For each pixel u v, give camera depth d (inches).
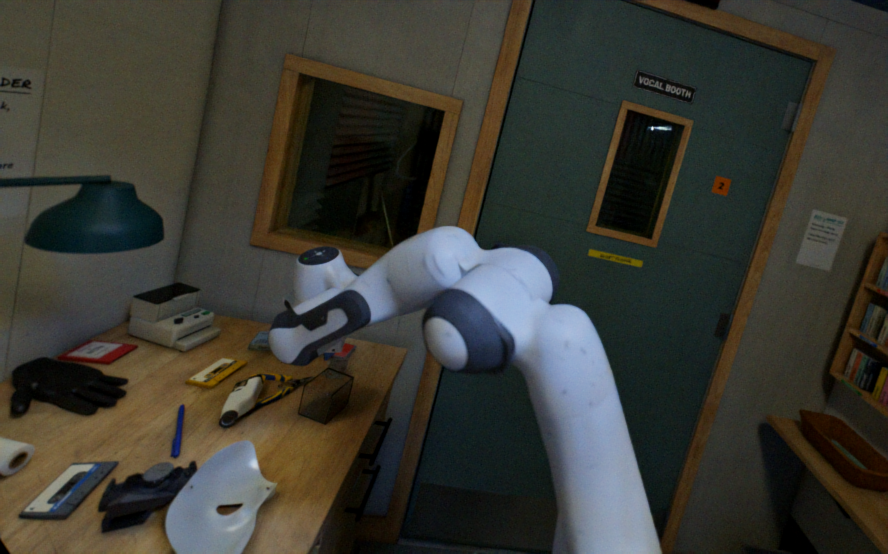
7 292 32.26
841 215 56.19
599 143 51.14
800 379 59.18
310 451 33.38
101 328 40.89
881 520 42.38
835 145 54.63
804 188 55.02
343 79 46.45
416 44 47.21
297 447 33.45
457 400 53.93
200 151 46.35
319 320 23.31
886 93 54.35
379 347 49.25
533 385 18.30
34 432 30.05
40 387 32.41
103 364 37.16
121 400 34.06
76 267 36.84
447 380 53.39
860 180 55.75
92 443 30.23
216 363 39.73
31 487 26.59
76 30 32.13
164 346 40.83
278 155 46.84
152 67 38.75
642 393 56.74
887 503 45.19
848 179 55.54
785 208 55.13
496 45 48.18
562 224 52.09
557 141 50.55
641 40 49.91
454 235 21.49
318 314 23.32
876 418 53.33
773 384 58.82
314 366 43.10
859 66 53.41
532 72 49.07
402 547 55.16
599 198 51.89
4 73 28.44
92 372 34.90
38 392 32.21
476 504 56.32
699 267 54.97
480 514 56.60
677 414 57.81
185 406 34.78
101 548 24.48
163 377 37.17
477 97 48.79
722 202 54.02
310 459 32.70
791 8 51.35
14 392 31.51
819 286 57.38
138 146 39.38
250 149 46.87
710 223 54.25
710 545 61.48
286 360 25.08
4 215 30.53
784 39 51.33
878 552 50.02
